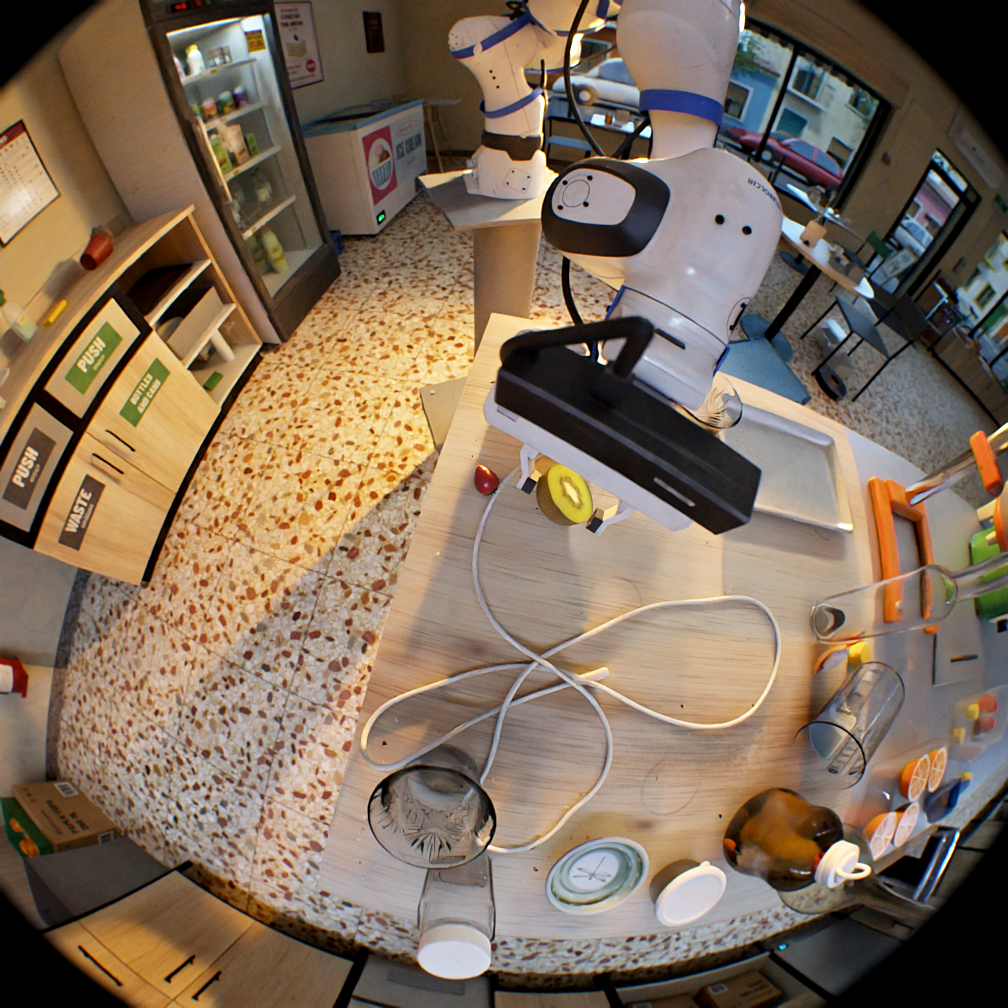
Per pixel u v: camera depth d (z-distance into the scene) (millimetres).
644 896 184
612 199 180
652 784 241
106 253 693
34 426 534
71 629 999
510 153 496
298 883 704
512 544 338
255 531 1267
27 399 487
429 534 341
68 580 1005
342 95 1628
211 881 631
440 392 1510
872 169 1234
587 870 200
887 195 1340
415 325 1706
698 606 310
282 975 306
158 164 646
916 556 313
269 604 1156
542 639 302
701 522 145
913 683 233
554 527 344
